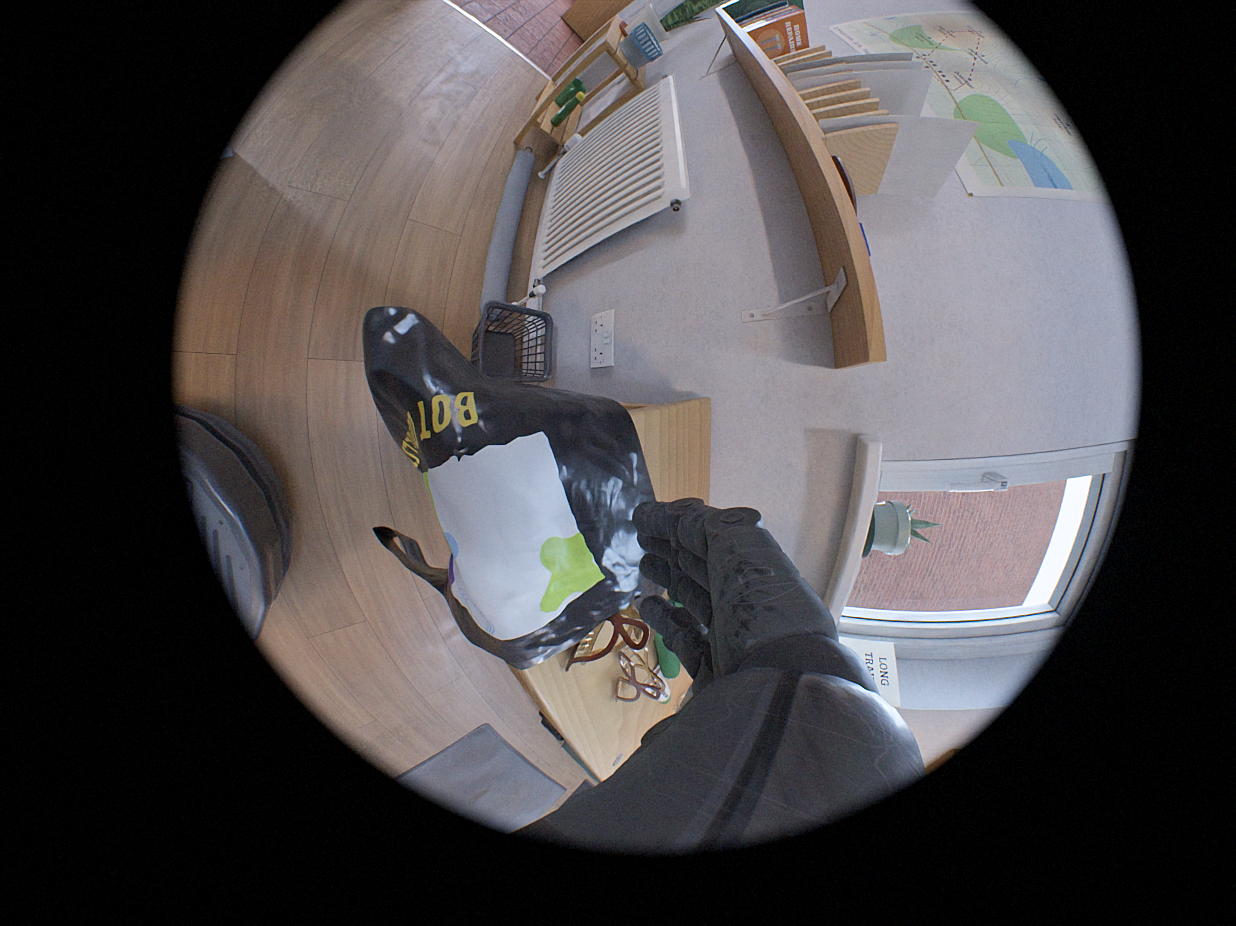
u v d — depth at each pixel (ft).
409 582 1.053
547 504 0.341
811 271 0.968
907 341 0.706
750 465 1.123
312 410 0.710
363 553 0.807
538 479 0.332
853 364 0.630
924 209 0.584
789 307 1.031
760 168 1.086
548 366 2.034
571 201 1.871
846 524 0.769
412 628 0.859
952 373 0.570
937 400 0.612
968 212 0.434
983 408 0.463
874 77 0.323
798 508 0.954
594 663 0.362
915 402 0.677
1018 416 0.337
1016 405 0.348
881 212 0.725
